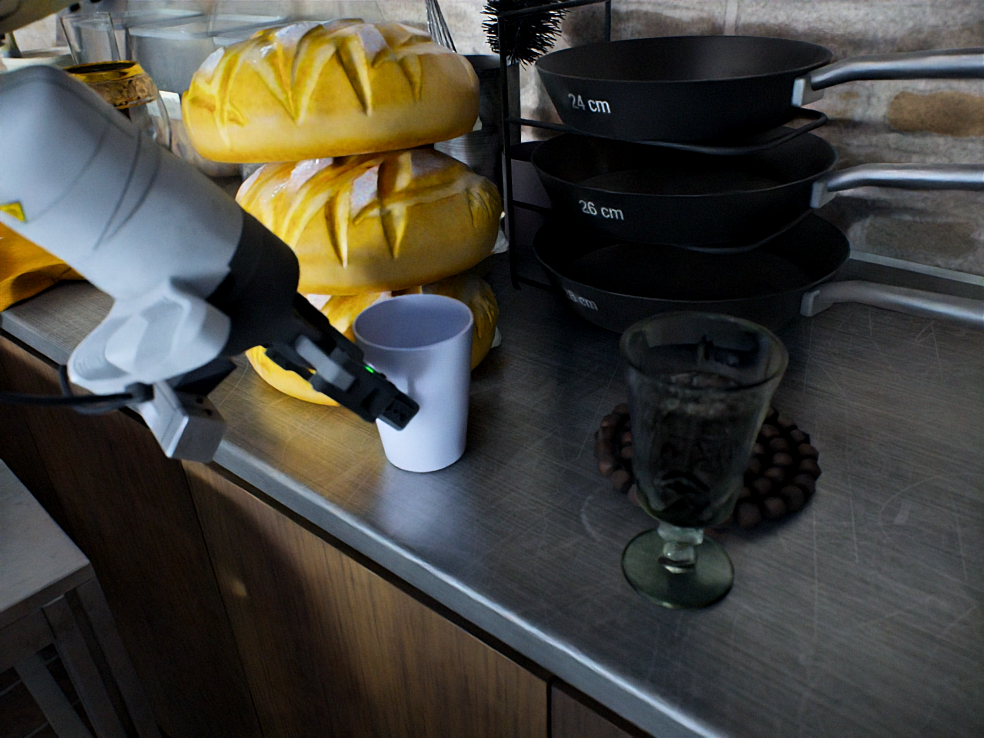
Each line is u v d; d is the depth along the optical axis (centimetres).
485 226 58.8
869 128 77.9
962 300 53.3
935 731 36.2
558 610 43.3
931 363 64.0
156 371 35.7
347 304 60.3
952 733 36.1
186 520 76.9
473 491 52.4
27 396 32.7
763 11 79.5
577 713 46.7
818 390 61.3
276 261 40.5
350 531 51.2
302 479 54.3
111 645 62.7
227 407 62.6
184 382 41.9
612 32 90.4
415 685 59.4
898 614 42.1
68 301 81.4
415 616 54.7
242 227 38.9
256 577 71.2
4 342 91.3
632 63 75.6
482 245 59.1
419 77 52.7
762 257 77.8
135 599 103.0
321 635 67.2
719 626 41.9
